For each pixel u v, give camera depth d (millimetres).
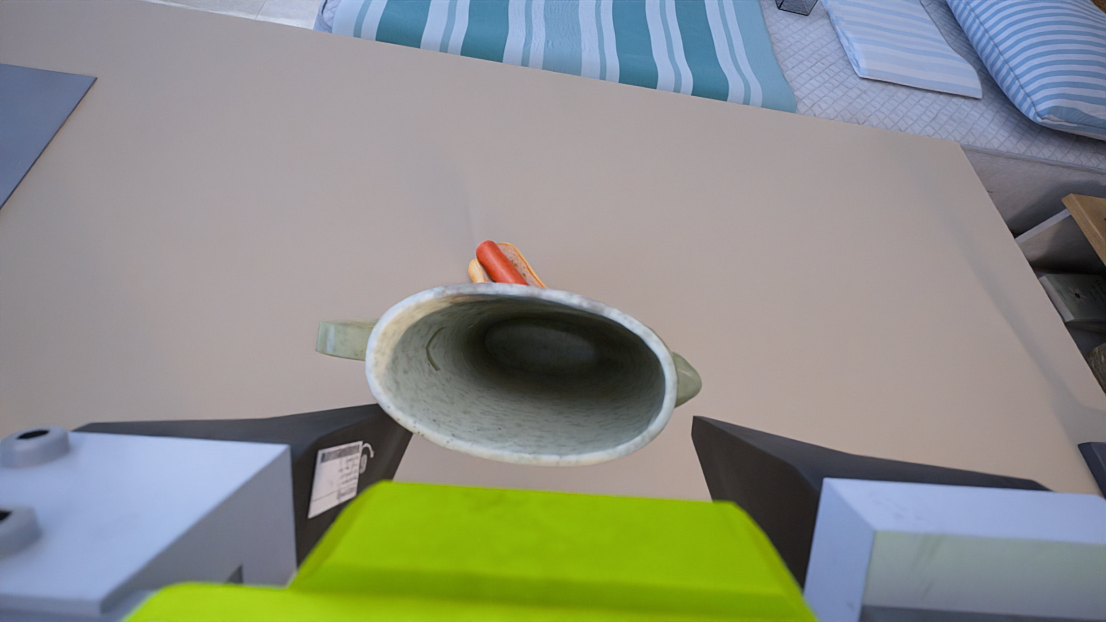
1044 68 995
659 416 93
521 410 131
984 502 61
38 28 435
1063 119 969
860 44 1051
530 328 202
